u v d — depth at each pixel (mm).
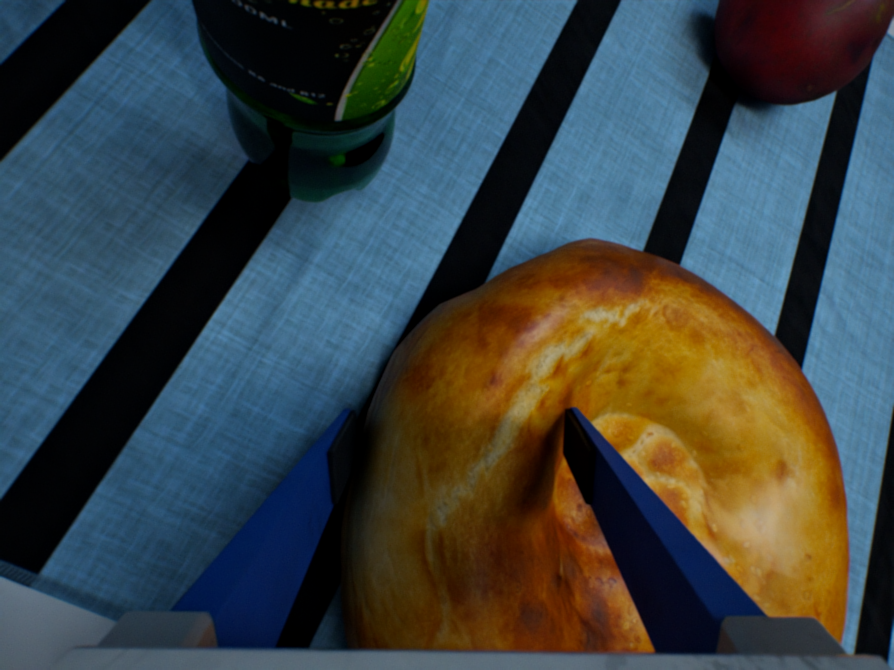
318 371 181
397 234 200
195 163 183
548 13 247
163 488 160
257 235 184
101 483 155
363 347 187
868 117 306
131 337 165
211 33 112
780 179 272
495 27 236
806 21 221
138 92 182
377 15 100
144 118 181
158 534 157
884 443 255
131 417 161
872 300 274
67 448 154
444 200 209
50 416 155
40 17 177
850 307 268
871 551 239
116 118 178
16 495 148
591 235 228
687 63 269
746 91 261
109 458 157
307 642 163
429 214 206
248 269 181
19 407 153
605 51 253
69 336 160
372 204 200
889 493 249
